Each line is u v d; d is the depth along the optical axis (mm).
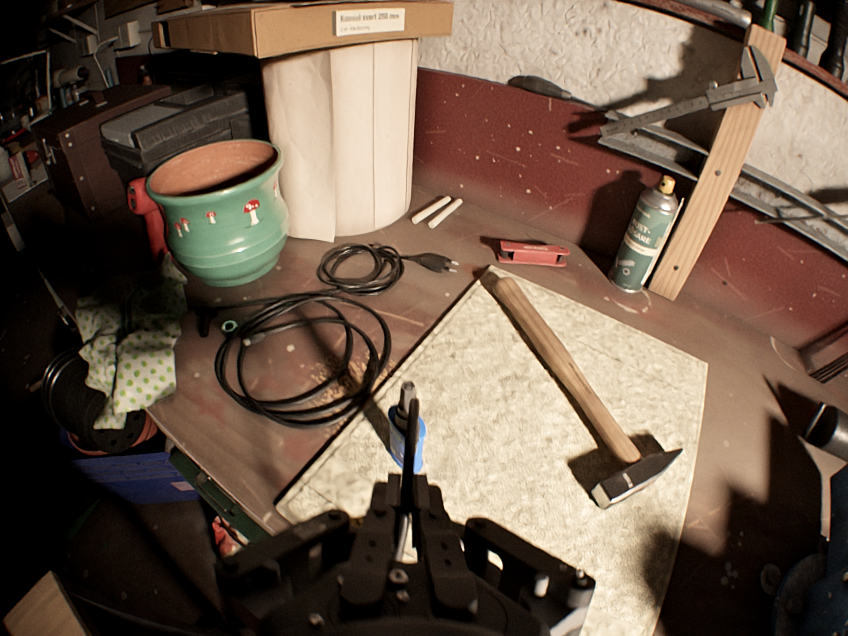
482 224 658
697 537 314
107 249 561
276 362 431
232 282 507
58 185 640
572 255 617
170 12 798
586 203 589
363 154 524
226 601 105
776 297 489
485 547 143
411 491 193
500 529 149
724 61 376
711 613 261
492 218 675
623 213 565
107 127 494
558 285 560
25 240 579
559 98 524
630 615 264
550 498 340
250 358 432
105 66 1131
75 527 935
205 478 473
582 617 112
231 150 512
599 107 499
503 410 404
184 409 377
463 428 387
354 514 320
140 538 985
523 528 319
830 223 380
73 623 264
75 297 478
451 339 468
